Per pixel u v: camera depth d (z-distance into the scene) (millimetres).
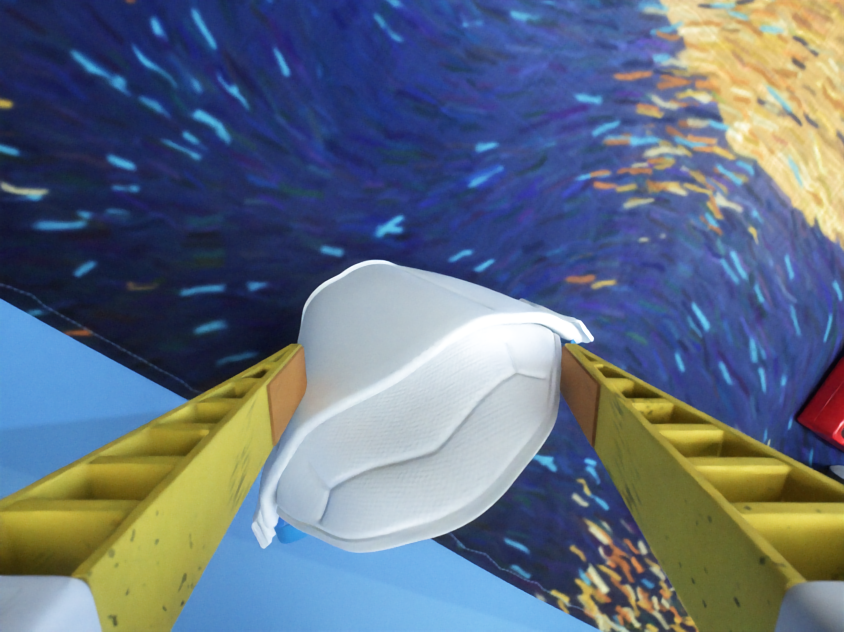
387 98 236
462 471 142
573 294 272
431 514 139
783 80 279
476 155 249
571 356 160
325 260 242
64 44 206
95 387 230
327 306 218
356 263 245
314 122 231
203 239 229
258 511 189
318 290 240
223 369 240
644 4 255
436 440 150
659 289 283
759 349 295
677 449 108
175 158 222
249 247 234
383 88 235
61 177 214
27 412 226
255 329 240
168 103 218
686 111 269
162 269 227
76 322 223
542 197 260
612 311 279
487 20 240
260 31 221
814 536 79
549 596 299
